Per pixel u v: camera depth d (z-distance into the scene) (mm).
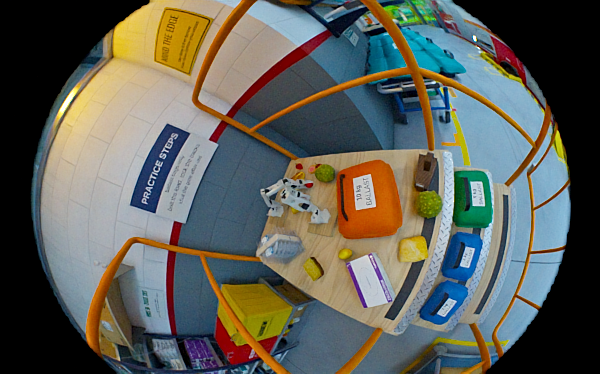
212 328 812
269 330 692
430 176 455
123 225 454
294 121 924
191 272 768
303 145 1259
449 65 230
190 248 776
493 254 303
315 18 327
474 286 263
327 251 725
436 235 411
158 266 604
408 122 1095
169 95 513
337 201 735
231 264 988
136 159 488
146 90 382
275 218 1080
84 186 225
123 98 283
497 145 420
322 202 866
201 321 755
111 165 368
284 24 250
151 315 455
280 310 747
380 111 901
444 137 813
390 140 1074
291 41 304
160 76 401
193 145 715
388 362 407
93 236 272
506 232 270
